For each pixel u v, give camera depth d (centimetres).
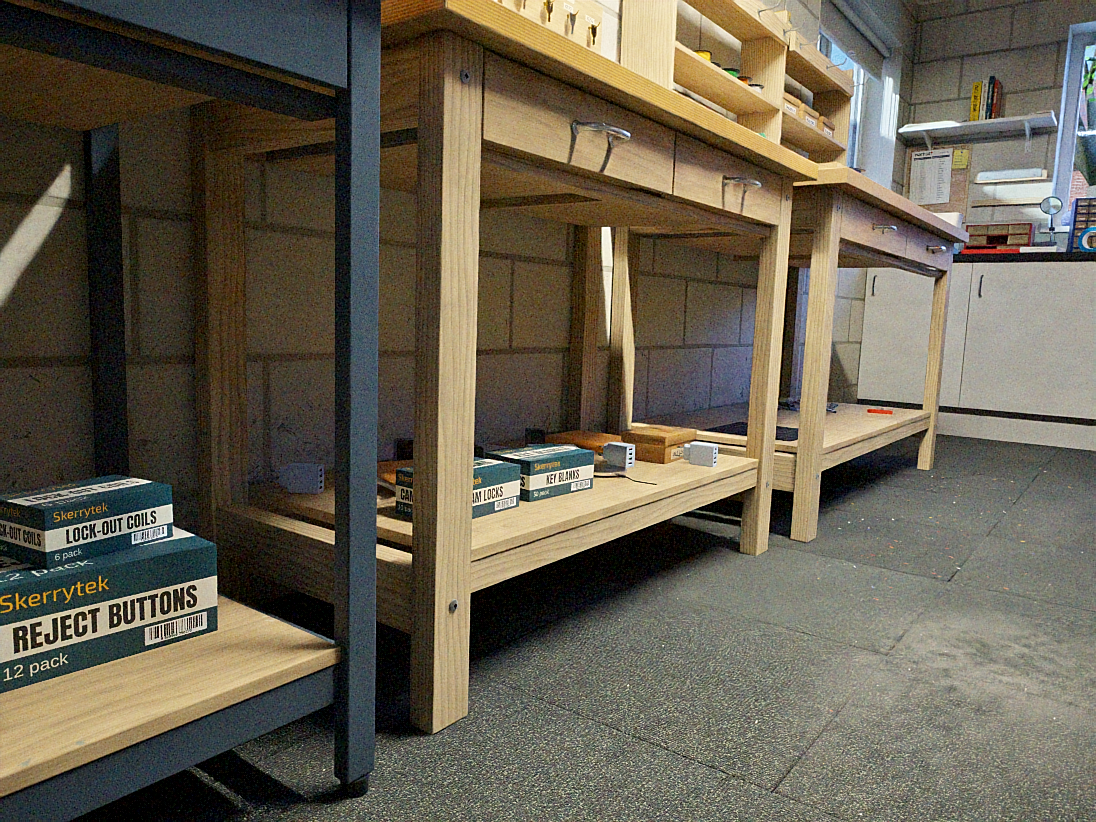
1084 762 101.5
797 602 156.1
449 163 94.6
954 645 137.6
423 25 91.2
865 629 143.5
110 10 60.6
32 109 96.5
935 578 174.2
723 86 241.6
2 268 107.7
